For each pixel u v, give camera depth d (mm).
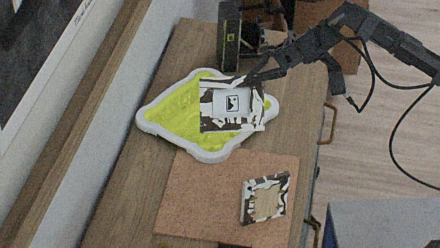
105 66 1542
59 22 1421
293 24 3150
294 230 1904
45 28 1368
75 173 1787
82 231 1900
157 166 2039
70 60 1475
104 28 1630
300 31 3393
